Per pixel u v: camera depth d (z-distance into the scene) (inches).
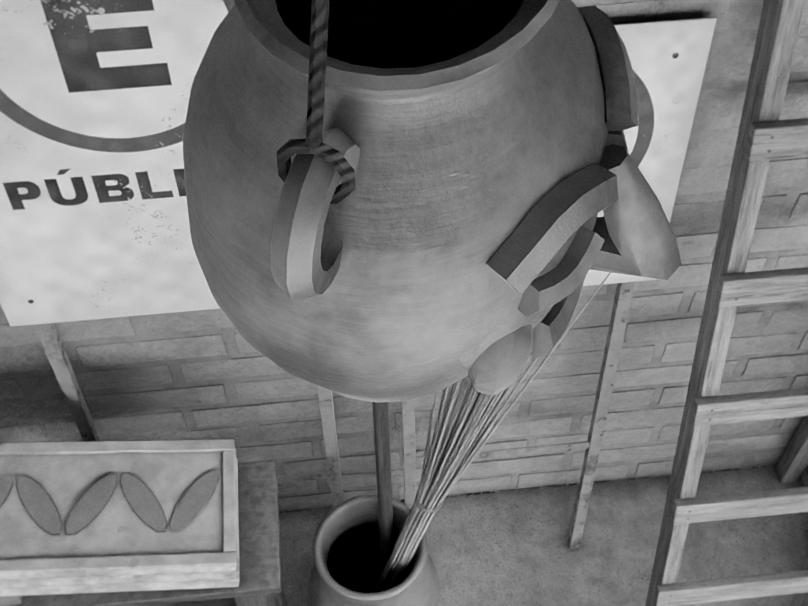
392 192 12.20
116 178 66.20
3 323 81.71
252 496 81.61
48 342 76.98
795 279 71.91
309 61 10.50
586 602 106.78
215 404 94.10
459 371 14.28
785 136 64.40
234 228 12.96
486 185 12.47
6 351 84.65
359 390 14.40
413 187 12.20
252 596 82.78
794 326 92.97
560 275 13.81
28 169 65.02
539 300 13.49
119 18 57.99
